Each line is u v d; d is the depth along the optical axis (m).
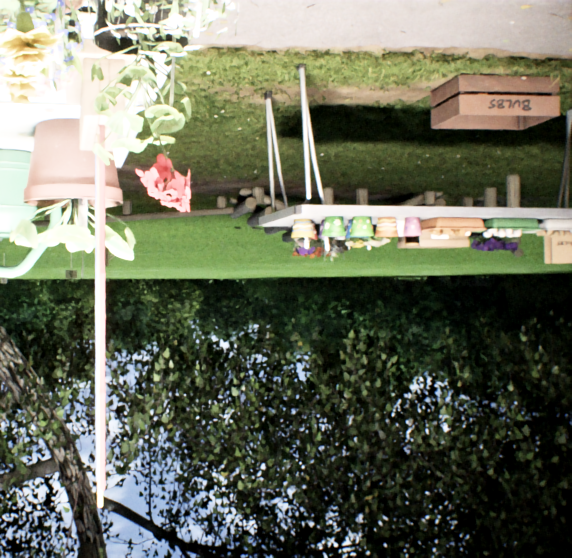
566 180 4.309
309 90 4.026
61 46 0.578
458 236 3.996
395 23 2.996
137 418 3.605
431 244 3.976
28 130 1.546
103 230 1.033
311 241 3.941
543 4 2.797
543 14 2.901
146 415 3.781
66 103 1.228
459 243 3.991
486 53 3.387
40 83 0.672
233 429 4.782
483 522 4.518
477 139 5.409
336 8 2.831
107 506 5.986
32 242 1.390
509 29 3.071
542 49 3.335
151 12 0.556
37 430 4.301
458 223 3.582
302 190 8.317
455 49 3.328
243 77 3.769
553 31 3.097
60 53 0.576
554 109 3.729
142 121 0.665
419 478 4.954
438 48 3.313
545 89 3.727
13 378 5.496
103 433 1.027
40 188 1.414
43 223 9.348
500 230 3.717
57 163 1.414
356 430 4.549
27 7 0.551
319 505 5.245
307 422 5.004
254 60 3.483
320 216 3.530
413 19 2.951
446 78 3.799
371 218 3.647
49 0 0.410
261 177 7.296
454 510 5.092
